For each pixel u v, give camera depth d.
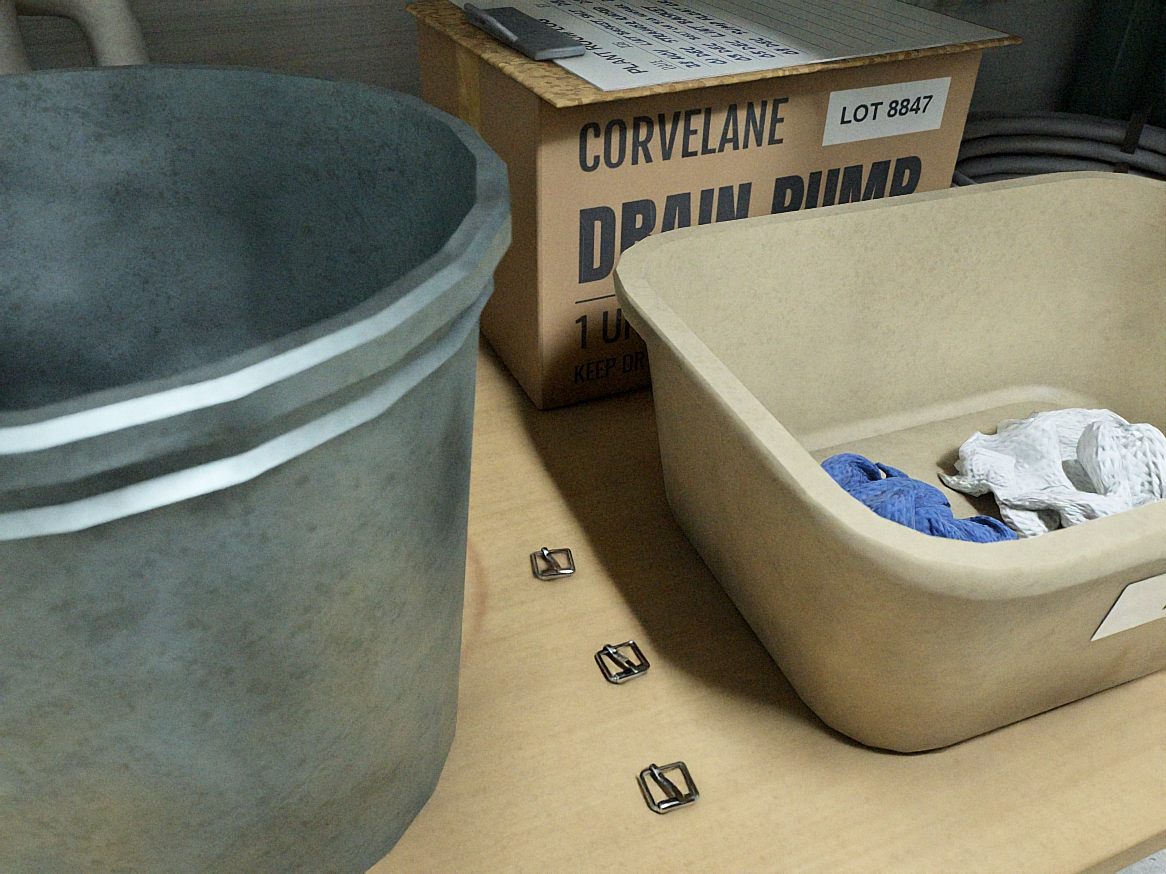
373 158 0.377
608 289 0.590
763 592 0.434
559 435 0.601
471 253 0.256
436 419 0.280
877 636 0.363
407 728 0.345
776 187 0.601
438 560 0.317
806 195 0.614
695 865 0.374
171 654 0.246
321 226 0.407
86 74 0.380
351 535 0.264
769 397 0.569
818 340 0.564
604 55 0.543
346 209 0.397
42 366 0.417
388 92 0.364
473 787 0.400
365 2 0.724
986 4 0.945
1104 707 0.439
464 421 0.312
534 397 0.620
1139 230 0.587
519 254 0.585
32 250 0.398
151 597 0.232
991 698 0.394
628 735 0.422
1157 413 0.591
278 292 0.430
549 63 0.533
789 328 0.553
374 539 0.273
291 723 0.286
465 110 0.616
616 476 0.569
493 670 0.450
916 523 0.498
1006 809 0.396
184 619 0.242
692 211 0.585
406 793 0.368
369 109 0.369
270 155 0.399
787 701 0.439
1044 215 0.586
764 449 0.358
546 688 0.442
